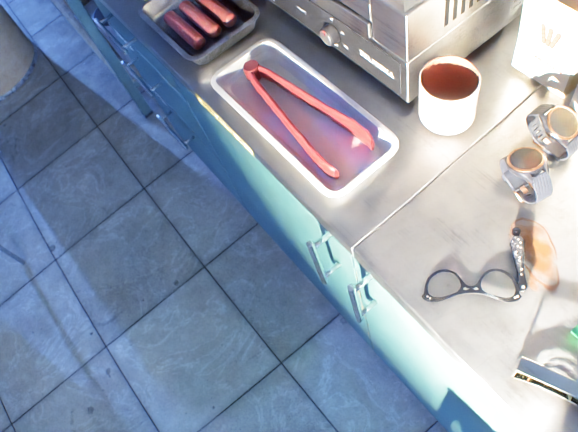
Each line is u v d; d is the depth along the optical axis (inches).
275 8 35.34
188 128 56.98
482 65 30.01
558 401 21.58
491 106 28.67
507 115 28.30
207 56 33.37
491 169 27.01
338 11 27.90
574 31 23.92
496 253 25.03
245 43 34.36
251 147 30.55
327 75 31.80
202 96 33.00
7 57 84.22
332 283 45.95
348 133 29.62
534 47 26.81
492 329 23.52
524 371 21.32
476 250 25.30
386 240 26.44
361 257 26.32
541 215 25.39
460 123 27.13
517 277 24.26
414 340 33.09
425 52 26.53
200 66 34.22
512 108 28.36
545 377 21.01
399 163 28.20
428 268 25.39
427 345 30.88
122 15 38.37
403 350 38.96
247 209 62.92
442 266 25.29
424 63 27.21
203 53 32.77
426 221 26.46
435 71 27.79
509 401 22.02
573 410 21.28
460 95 29.09
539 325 23.15
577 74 26.49
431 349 30.70
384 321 37.41
